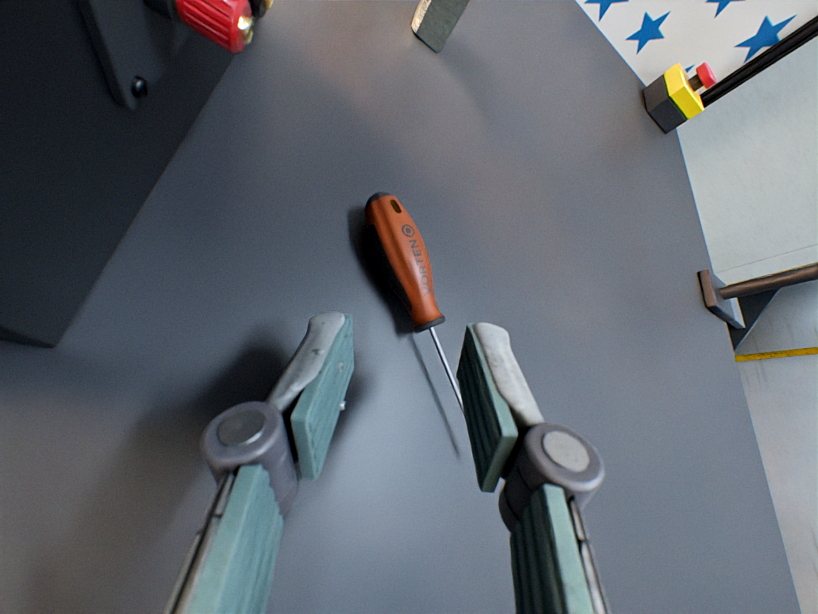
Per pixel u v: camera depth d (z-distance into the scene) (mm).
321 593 112
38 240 74
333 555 117
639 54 537
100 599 86
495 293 205
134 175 103
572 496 53
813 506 1521
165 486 99
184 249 120
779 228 953
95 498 91
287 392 68
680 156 565
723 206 921
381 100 199
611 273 298
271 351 126
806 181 809
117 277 107
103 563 88
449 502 148
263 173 145
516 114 288
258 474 53
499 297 206
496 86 283
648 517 224
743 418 372
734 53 513
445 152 218
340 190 164
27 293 76
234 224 132
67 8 61
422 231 187
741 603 256
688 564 233
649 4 481
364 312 152
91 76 72
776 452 1681
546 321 225
